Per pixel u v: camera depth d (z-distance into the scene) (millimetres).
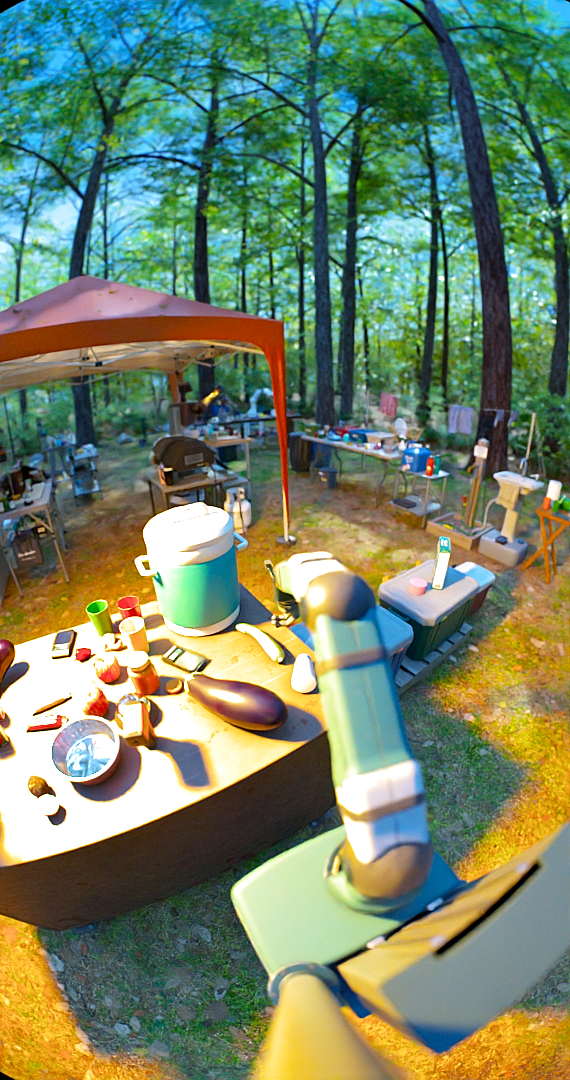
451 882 321
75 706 734
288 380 15266
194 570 908
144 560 985
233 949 651
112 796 537
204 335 2240
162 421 12696
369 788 305
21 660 846
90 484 4737
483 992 77
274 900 321
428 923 215
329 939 264
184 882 738
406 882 256
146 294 2506
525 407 7790
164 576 920
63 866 427
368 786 306
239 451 7763
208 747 678
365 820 289
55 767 521
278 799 791
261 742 697
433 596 1867
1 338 1432
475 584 1951
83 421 8856
